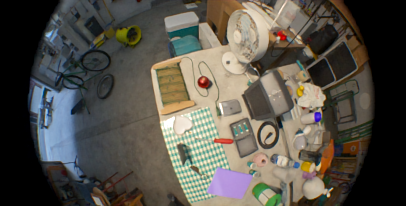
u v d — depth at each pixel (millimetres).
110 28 1564
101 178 944
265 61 1528
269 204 255
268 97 369
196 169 464
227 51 659
